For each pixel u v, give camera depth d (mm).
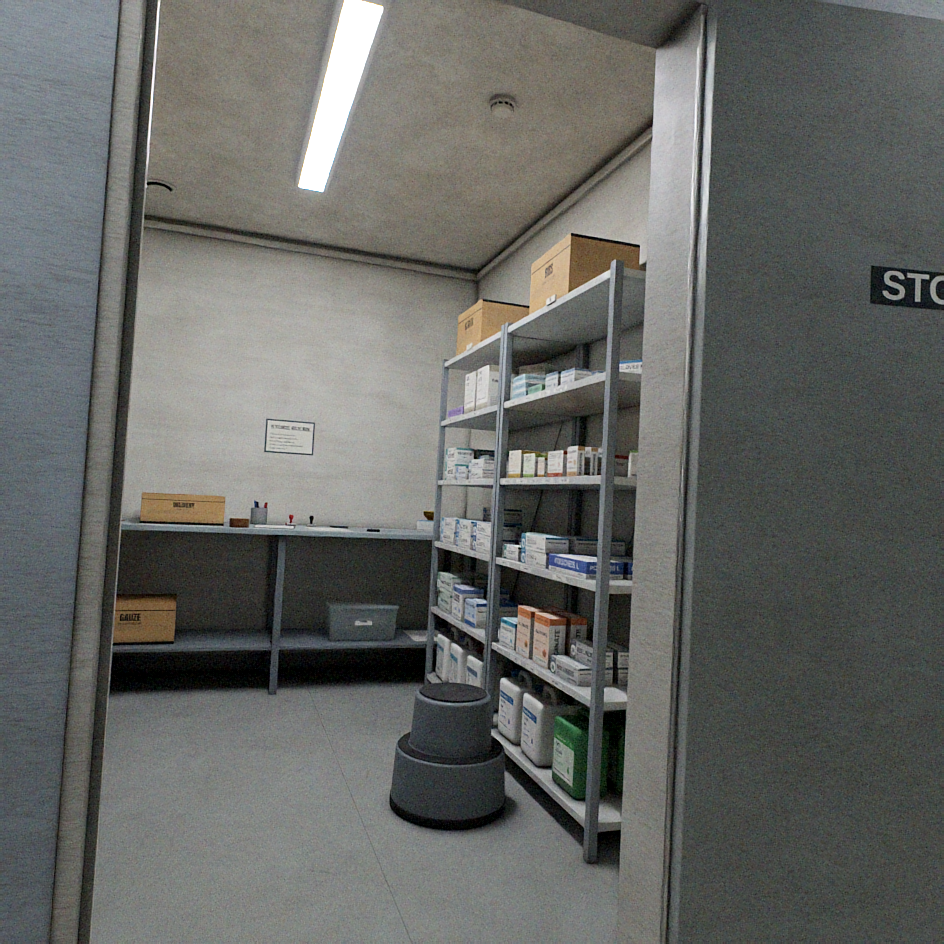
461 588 3598
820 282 1265
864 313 1274
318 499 4459
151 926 1766
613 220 3131
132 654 4092
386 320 4625
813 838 1230
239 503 4302
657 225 1404
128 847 2140
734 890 1209
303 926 1799
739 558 1229
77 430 956
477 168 3341
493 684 3076
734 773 1216
